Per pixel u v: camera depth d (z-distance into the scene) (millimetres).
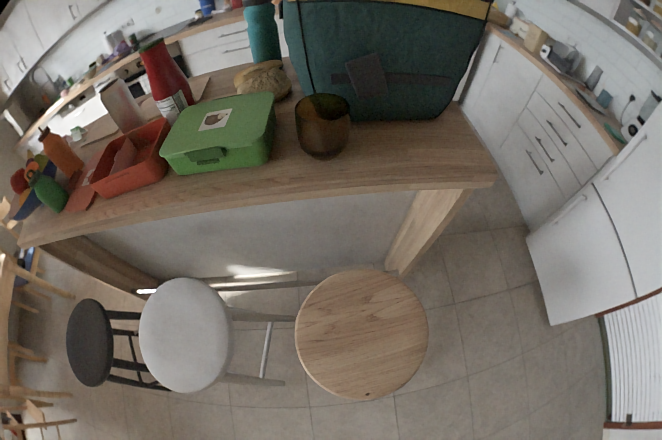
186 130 327
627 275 524
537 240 1169
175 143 314
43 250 408
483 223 1384
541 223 1185
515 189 1469
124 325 1045
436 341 1082
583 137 744
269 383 817
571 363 937
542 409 837
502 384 949
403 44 272
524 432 790
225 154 329
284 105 441
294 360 1044
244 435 852
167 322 501
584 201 781
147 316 500
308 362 479
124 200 342
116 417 760
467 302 1166
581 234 820
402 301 541
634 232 487
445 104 381
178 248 862
